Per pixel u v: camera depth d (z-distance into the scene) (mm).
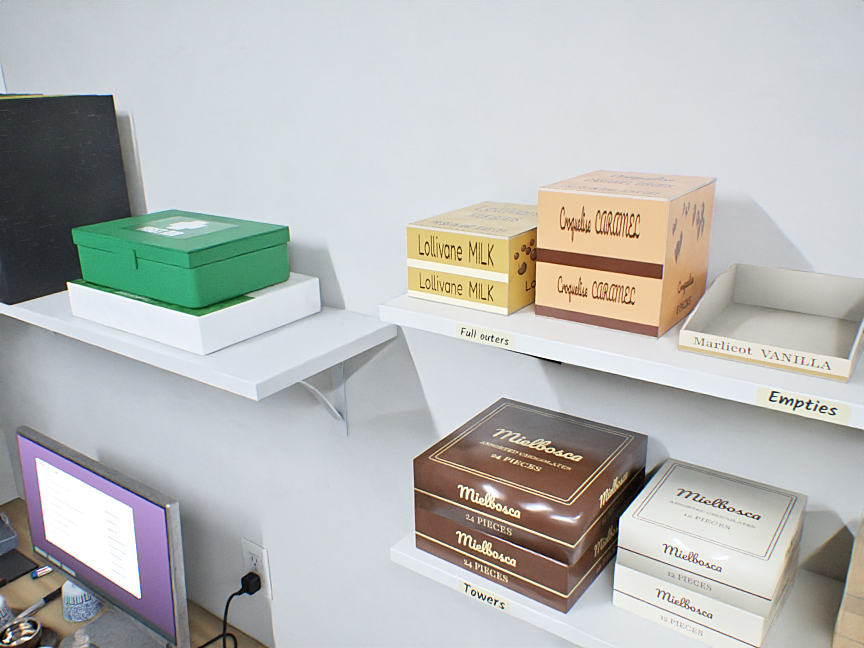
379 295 1070
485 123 893
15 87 1490
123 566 1367
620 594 754
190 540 1579
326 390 1194
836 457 763
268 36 1058
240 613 1541
